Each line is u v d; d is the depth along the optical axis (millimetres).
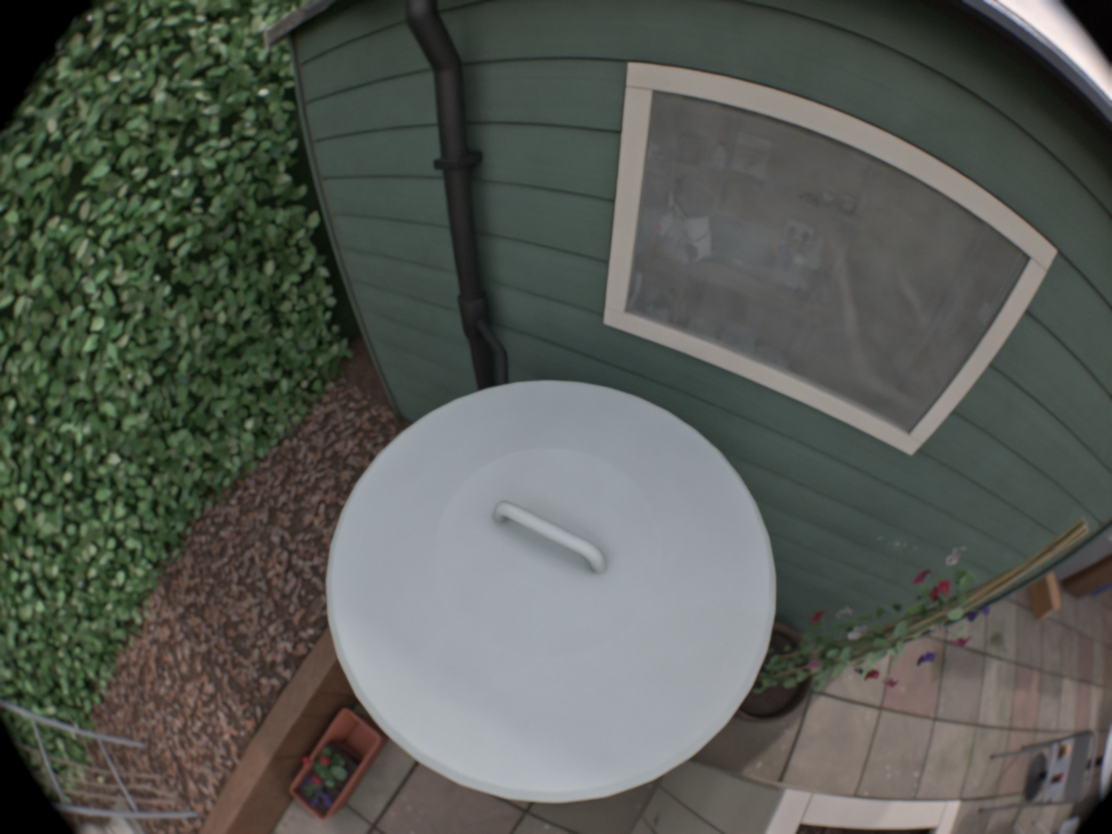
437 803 968
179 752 557
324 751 887
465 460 461
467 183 621
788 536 964
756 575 397
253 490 1268
